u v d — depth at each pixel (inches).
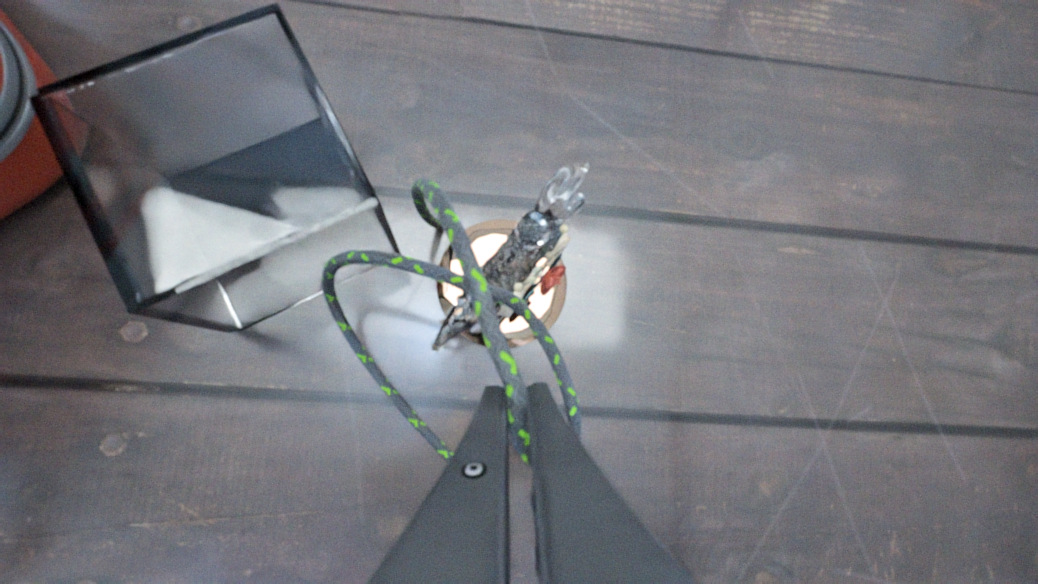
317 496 8.93
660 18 11.18
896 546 10.12
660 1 11.24
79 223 9.09
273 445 8.96
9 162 7.78
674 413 9.94
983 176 11.64
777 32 11.50
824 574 9.85
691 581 2.86
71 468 8.53
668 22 11.19
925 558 10.15
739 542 9.74
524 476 9.42
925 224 11.26
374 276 9.61
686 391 10.04
